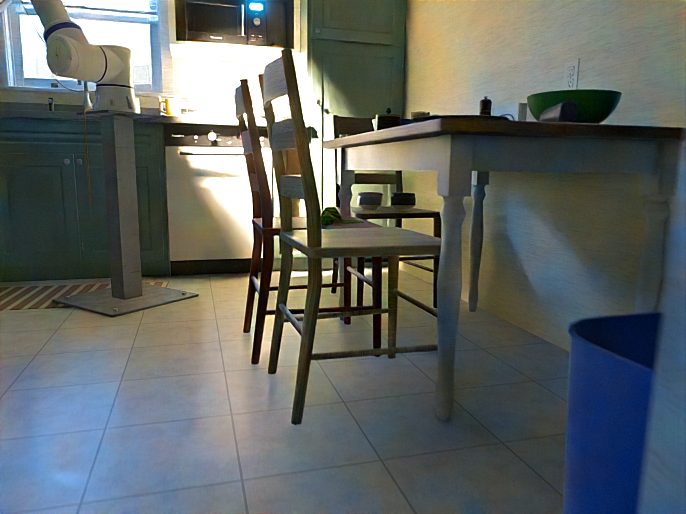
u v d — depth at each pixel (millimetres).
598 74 1709
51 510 985
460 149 1220
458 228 1264
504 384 1592
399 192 2512
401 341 1980
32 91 3194
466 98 2527
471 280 2384
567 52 1844
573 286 1857
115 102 2322
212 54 3270
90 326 2121
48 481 1076
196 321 2207
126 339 1966
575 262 1843
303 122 1213
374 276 1770
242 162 3041
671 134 1313
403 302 2564
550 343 1977
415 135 1294
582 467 636
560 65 1881
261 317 1709
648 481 349
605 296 1713
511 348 1916
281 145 1331
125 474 1103
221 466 1137
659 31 1483
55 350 1840
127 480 1082
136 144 2873
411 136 1334
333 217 1797
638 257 1580
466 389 1552
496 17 2259
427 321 2246
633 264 1599
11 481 1074
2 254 2780
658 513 336
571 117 1266
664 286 1496
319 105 3097
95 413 1374
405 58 3217
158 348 1873
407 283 2995
